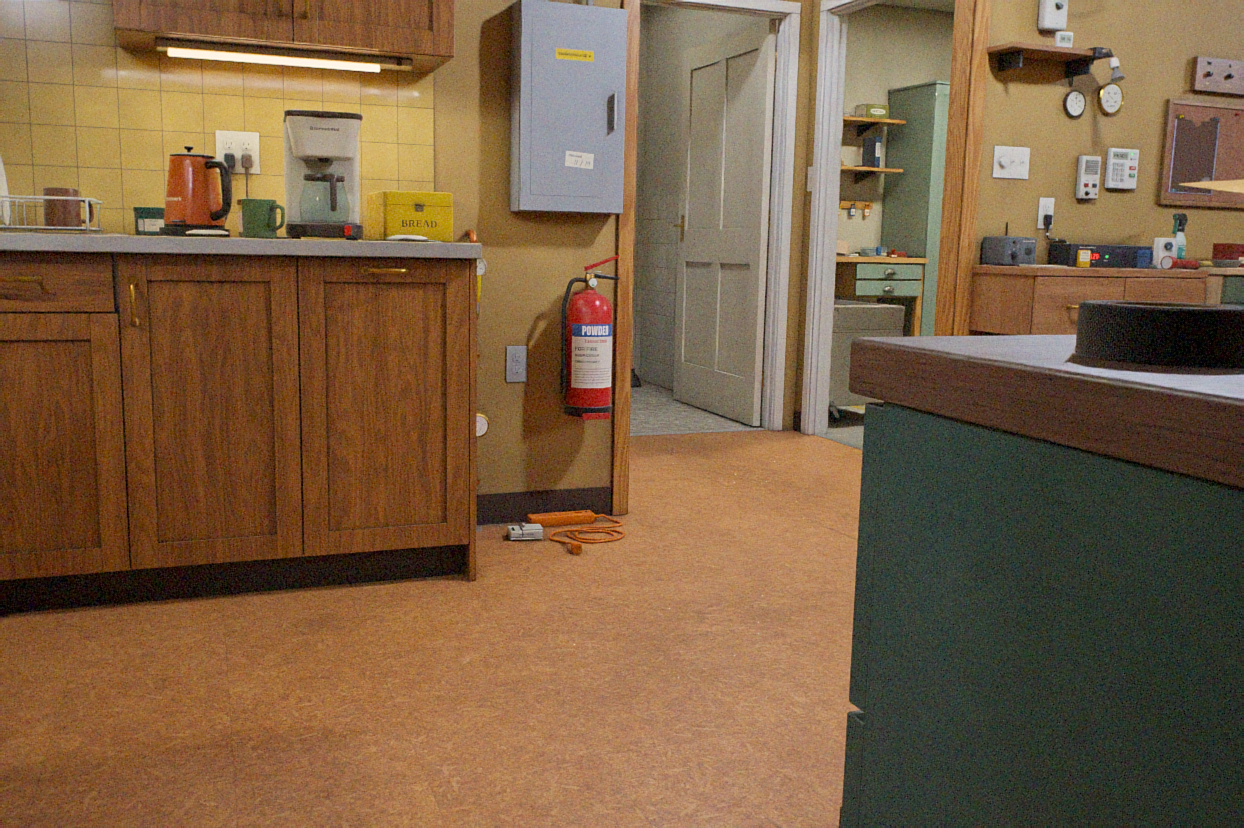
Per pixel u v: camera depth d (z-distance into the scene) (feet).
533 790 6.002
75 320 8.234
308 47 9.459
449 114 10.875
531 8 10.662
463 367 9.356
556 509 11.892
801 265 17.727
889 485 1.813
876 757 1.875
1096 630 1.398
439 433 9.392
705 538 11.263
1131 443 1.319
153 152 9.951
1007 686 1.559
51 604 8.682
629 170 11.587
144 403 8.491
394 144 10.702
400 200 9.638
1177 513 1.276
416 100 10.715
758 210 17.824
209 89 10.040
